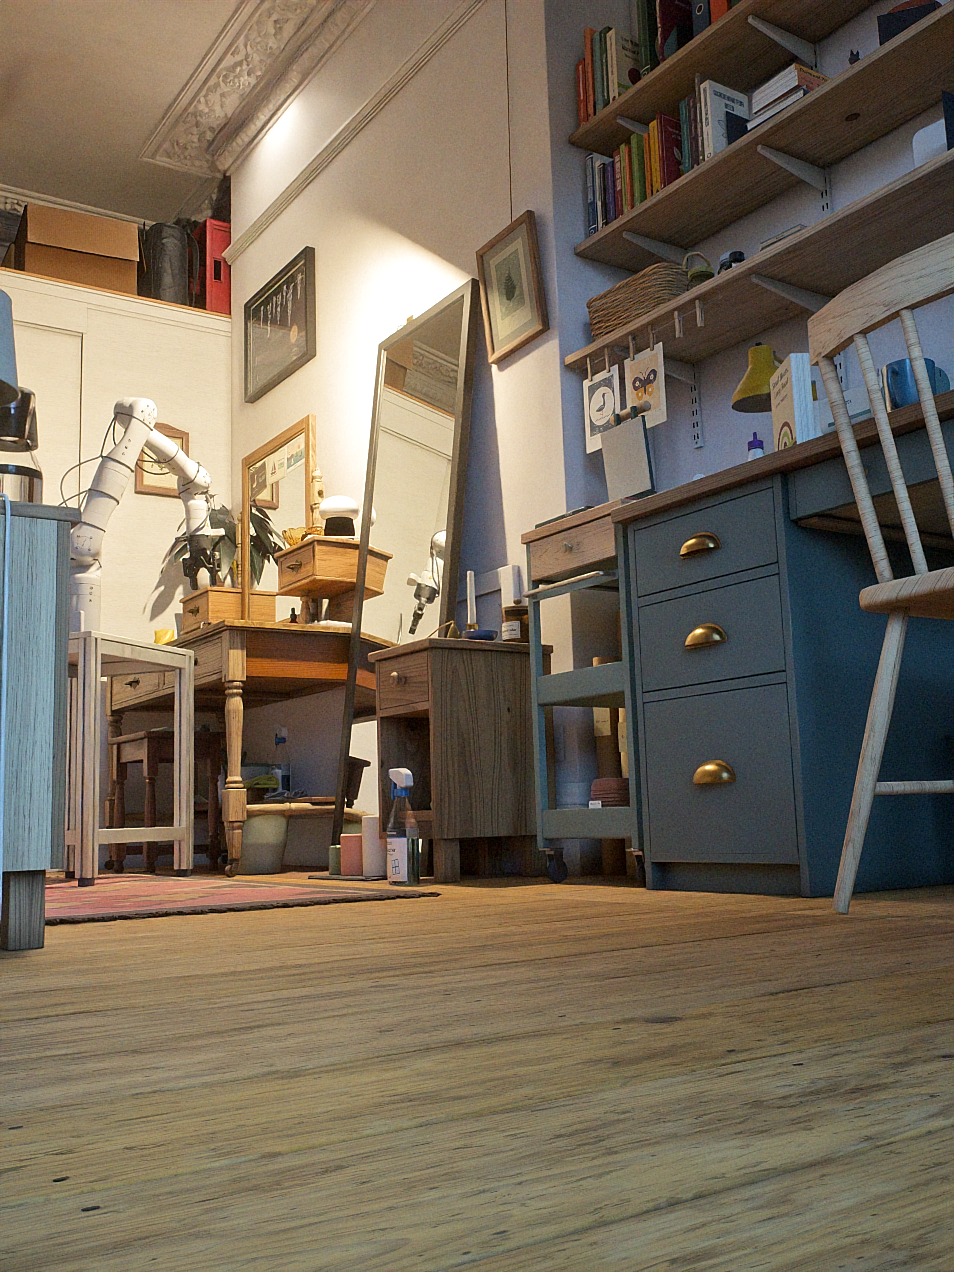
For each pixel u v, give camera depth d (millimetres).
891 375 1867
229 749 3437
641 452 2703
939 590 1580
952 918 1528
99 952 1464
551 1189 484
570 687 2547
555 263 3116
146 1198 489
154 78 4662
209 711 4570
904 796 2113
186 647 3765
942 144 2328
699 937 1408
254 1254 422
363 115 4049
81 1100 671
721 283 2620
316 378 4282
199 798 4310
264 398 4665
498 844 3057
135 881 3176
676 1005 927
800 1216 442
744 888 2104
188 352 4883
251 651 3506
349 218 4133
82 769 3020
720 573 2154
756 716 2063
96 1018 960
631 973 1119
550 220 3143
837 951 1229
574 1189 483
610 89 3076
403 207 3814
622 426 2750
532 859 2879
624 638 2407
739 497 2130
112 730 4381
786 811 1996
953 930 1390
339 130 4173
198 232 5172
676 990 1003
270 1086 691
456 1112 616
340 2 4164
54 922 1887
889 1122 567
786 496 2050
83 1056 800
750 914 1688
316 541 3678
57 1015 983
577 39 3276
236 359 4932
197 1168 533
